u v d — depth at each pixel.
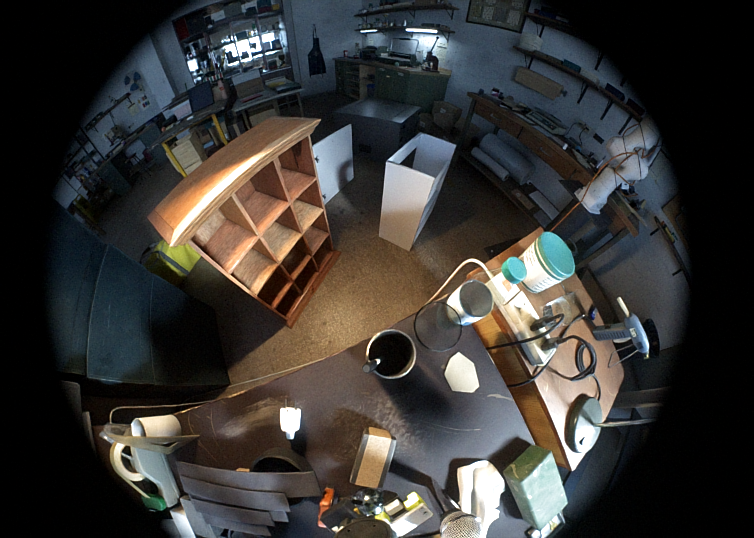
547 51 0.596
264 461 0.242
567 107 0.804
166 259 1.004
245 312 1.136
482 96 1.104
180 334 0.689
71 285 0.186
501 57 0.991
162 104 1.501
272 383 0.317
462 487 0.205
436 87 1.778
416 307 1.175
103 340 0.266
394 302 1.189
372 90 2.477
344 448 0.268
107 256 0.356
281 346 1.053
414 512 0.135
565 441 0.212
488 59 1.117
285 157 0.722
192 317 0.848
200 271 1.265
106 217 1.795
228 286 1.215
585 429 0.195
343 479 0.238
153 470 0.142
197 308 0.928
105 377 0.224
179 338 0.671
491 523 0.160
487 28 0.839
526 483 0.164
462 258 1.339
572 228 0.745
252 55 1.748
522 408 0.339
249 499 0.167
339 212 1.514
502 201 1.668
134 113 1.409
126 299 0.421
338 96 3.167
